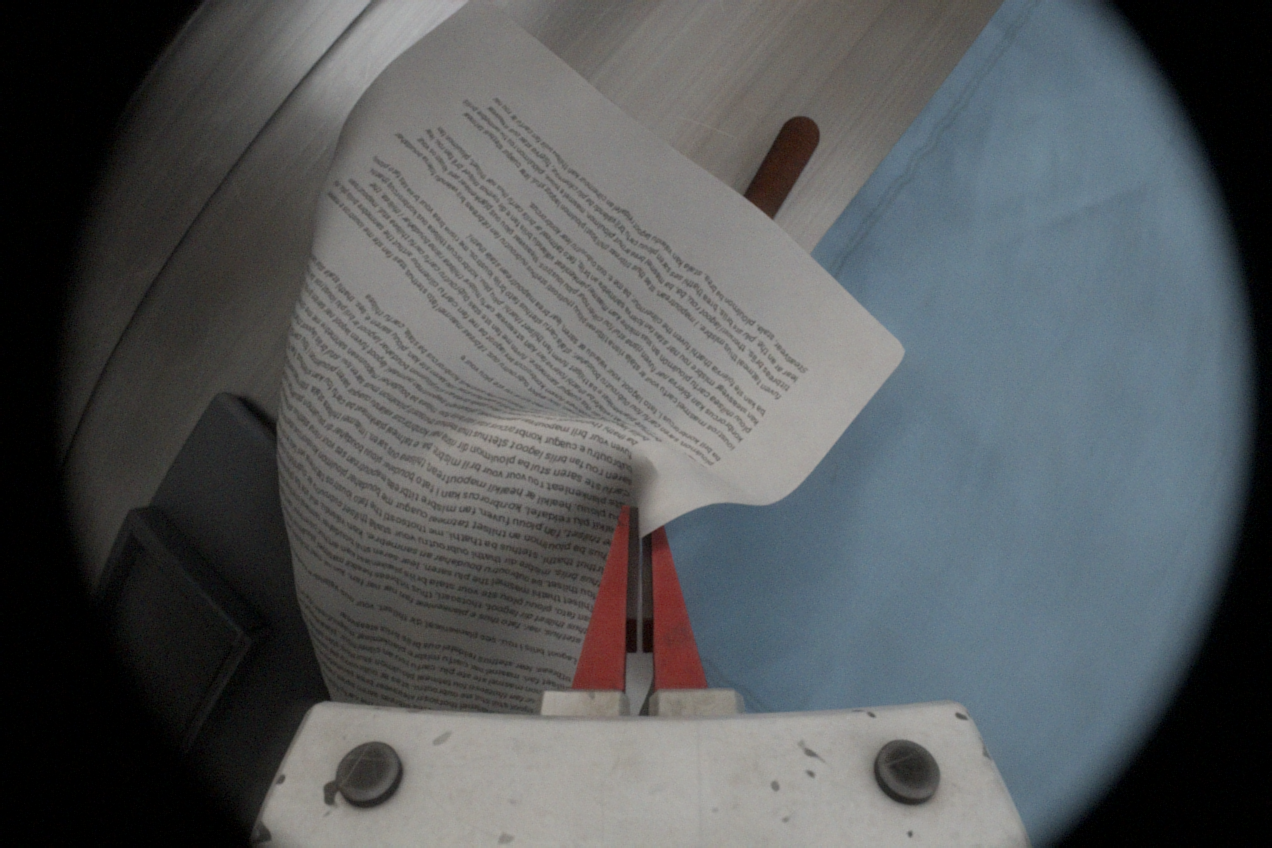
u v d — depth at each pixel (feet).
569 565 0.439
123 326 0.611
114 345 0.613
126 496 0.609
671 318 0.552
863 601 0.581
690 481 0.369
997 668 0.570
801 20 0.624
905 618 0.576
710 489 0.376
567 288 0.583
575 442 0.402
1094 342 0.591
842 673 0.575
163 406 0.614
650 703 0.246
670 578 0.326
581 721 0.168
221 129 0.575
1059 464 0.581
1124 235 0.598
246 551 0.568
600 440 0.398
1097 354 0.590
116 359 0.620
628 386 0.548
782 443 0.524
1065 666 0.567
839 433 0.534
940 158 0.607
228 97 0.554
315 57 0.623
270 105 0.614
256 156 0.630
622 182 0.598
